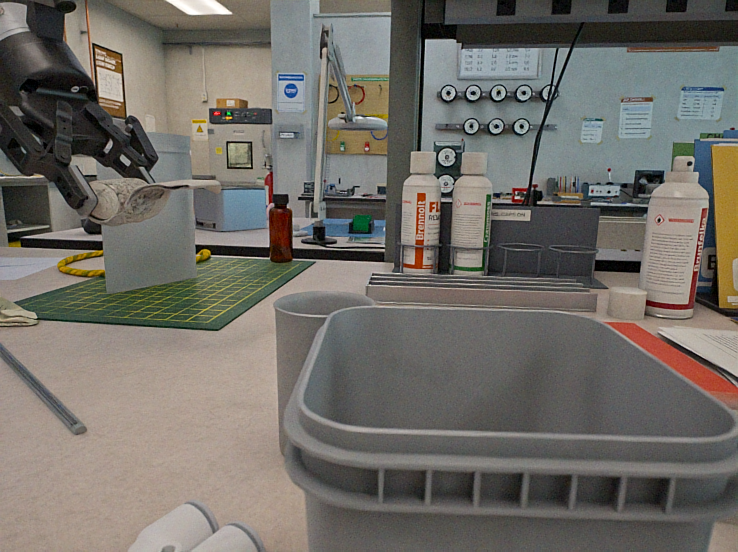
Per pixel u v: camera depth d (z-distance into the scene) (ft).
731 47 11.626
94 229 4.418
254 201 4.989
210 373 1.475
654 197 2.124
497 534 0.452
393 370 0.842
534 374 0.837
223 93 22.546
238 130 20.020
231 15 19.960
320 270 3.030
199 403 1.286
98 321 1.921
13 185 12.352
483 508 0.429
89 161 18.049
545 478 0.437
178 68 22.592
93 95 1.609
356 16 12.544
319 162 4.055
